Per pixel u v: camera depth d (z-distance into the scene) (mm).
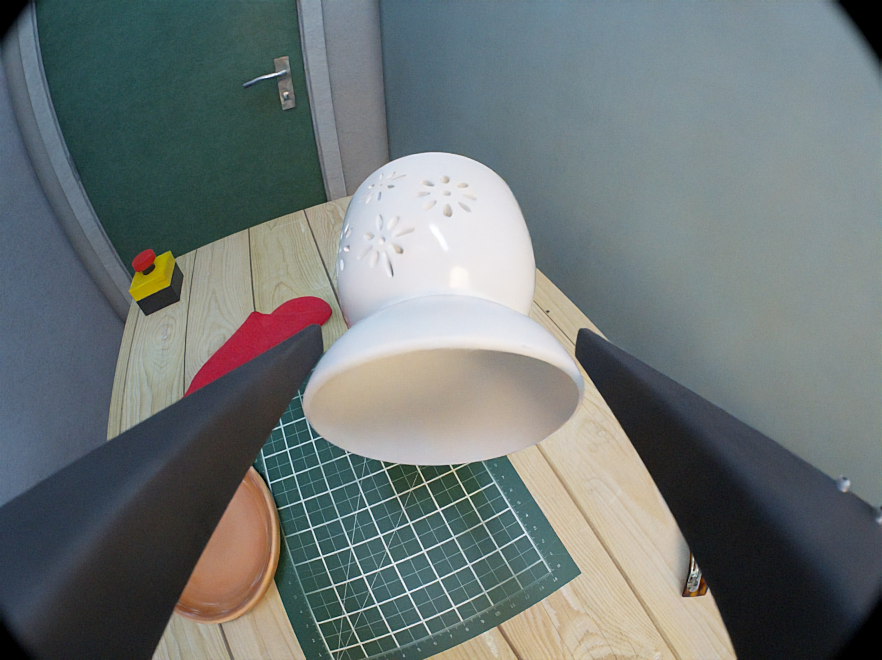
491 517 240
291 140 875
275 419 76
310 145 917
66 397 514
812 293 175
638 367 74
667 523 221
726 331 287
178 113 633
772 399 240
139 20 368
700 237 284
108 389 729
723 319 287
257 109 755
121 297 872
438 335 76
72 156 492
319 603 192
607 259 431
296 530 230
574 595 194
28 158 372
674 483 50
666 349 381
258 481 229
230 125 746
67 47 266
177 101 607
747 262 239
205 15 473
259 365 74
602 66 291
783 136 149
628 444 276
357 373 128
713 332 305
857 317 129
